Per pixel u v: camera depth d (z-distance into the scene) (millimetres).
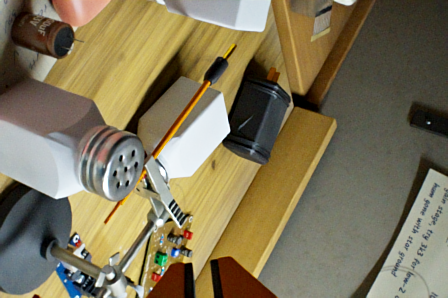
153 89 609
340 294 772
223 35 687
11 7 440
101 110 555
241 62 735
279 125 760
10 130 431
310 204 841
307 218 832
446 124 856
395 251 783
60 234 520
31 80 464
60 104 441
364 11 976
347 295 770
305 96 916
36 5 459
